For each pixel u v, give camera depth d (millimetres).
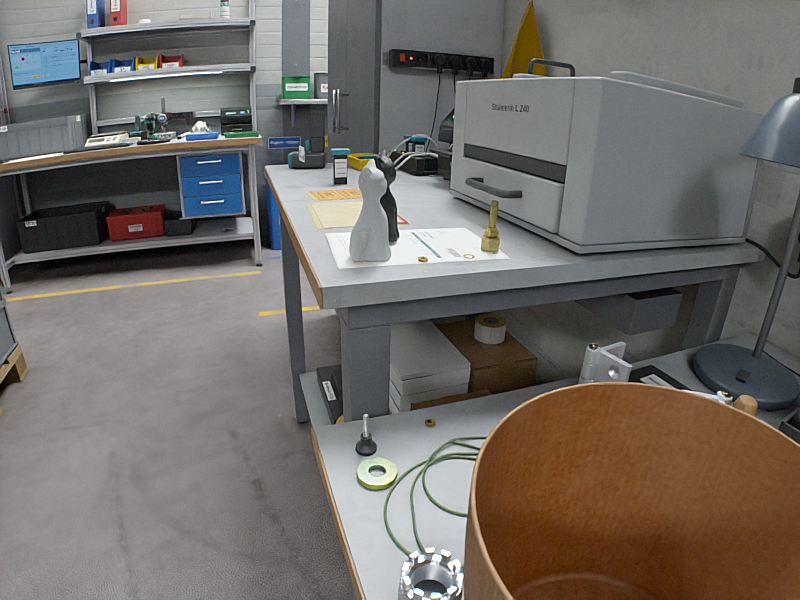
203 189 2843
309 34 3279
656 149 548
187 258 3308
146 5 2801
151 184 3335
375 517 391
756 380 548
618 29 946
